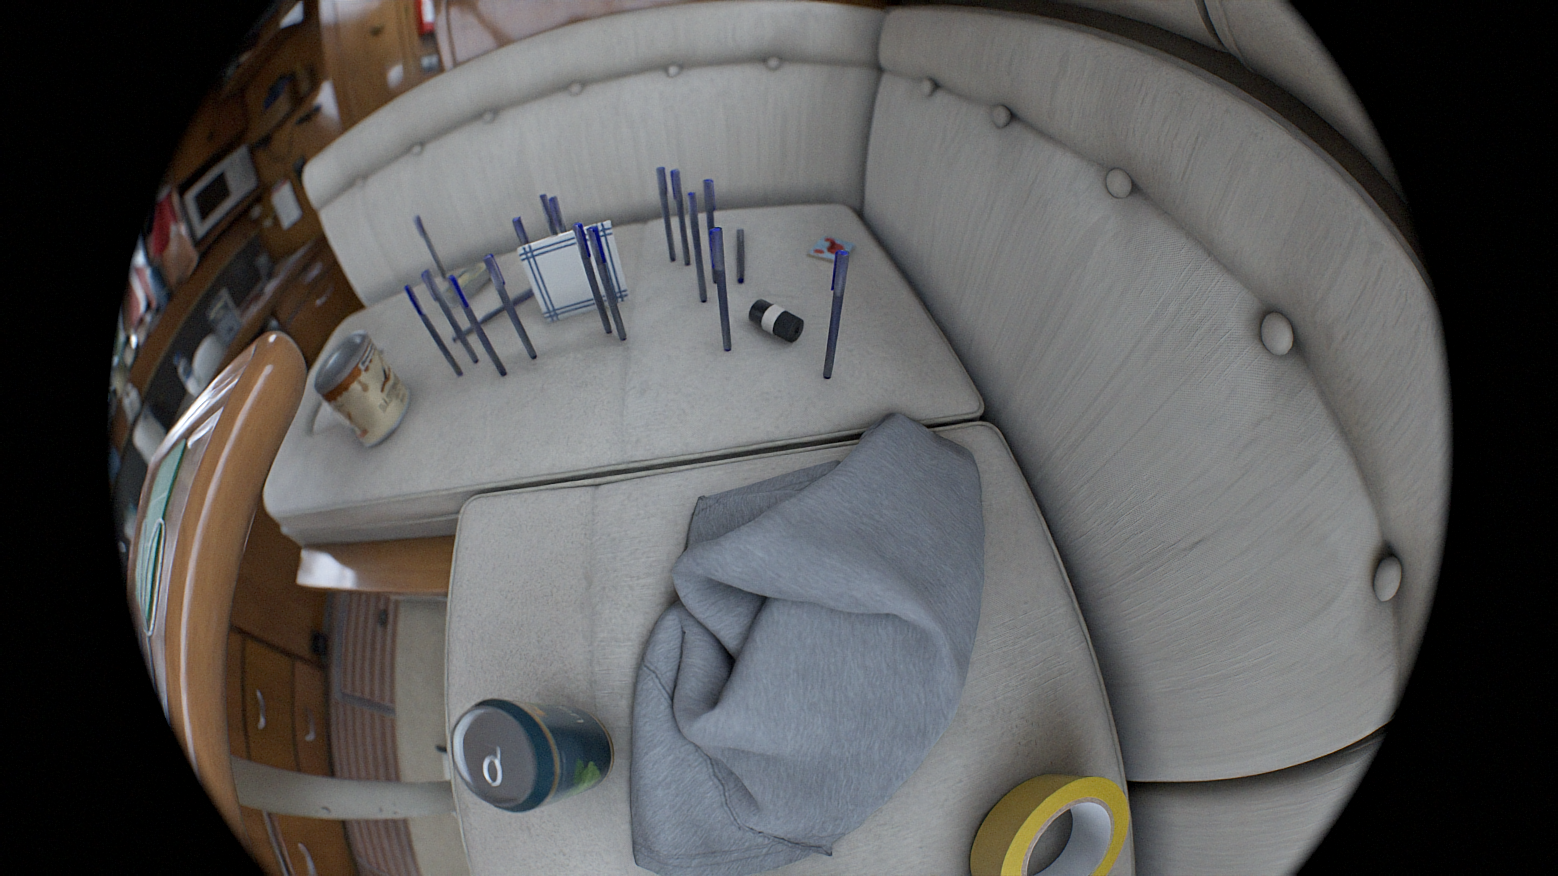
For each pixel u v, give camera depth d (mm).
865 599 237
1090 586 306
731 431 400
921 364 456
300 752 335
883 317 503
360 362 312
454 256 627
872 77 538
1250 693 109
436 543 437
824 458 385
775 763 219
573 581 308
